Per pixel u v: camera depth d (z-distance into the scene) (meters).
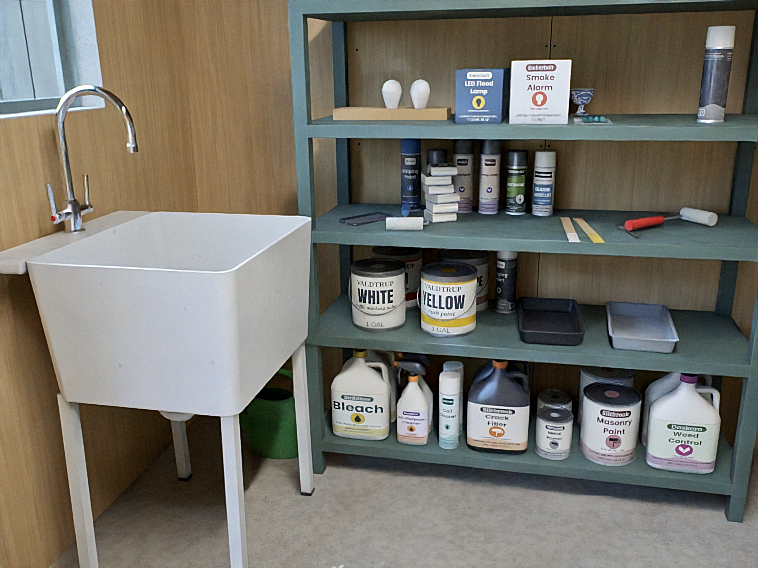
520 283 2.435
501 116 1.918
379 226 2.118
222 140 2.521
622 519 2.065
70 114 1.894
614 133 1.812
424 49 2.281
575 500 2.156
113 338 1.573
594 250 1.909
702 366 1.936
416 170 2.286
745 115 2.060
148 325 1.541
